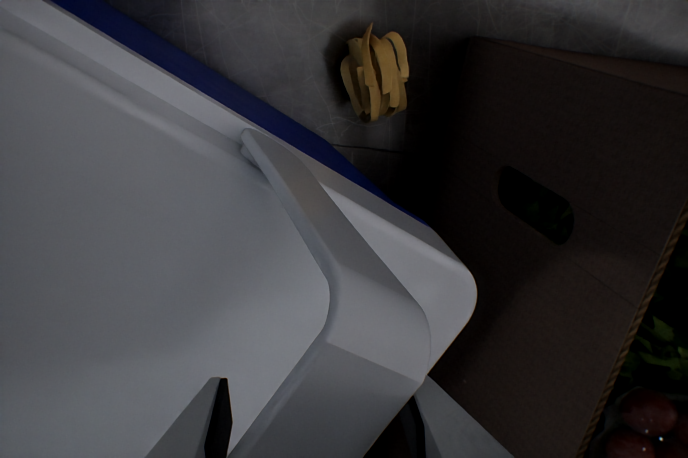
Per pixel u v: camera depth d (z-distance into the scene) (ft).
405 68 1.407
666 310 1.525
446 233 1.634
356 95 1.516
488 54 1.484
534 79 1.315
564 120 1.220
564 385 1.191
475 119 1.524
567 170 1.206
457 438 0.441
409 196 1.730
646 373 1.269
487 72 1.484
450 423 0.462
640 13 1.680
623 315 1.063
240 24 1.413
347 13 1.467
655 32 1.717
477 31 1.575
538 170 1.287
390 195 1.712
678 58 1.773
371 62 1.367
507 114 1.399
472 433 0.446
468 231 1.532
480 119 1.503
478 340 1.472
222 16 1.396
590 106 1.156
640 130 1.046
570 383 1.176
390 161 1.666
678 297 1.585
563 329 1.199
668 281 1.571
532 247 1.295
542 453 1.246
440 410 0.482
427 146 1.677
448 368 1.598
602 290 1.108
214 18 1.393
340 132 1.591
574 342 1.170
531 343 1.287
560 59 1.262
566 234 1.441
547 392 1.236
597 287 1.120
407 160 1.679
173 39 1.389
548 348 1.237
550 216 1.334
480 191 1.489
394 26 1.511
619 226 1.078
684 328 1.449
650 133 1.027
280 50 1.461
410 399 0.518
